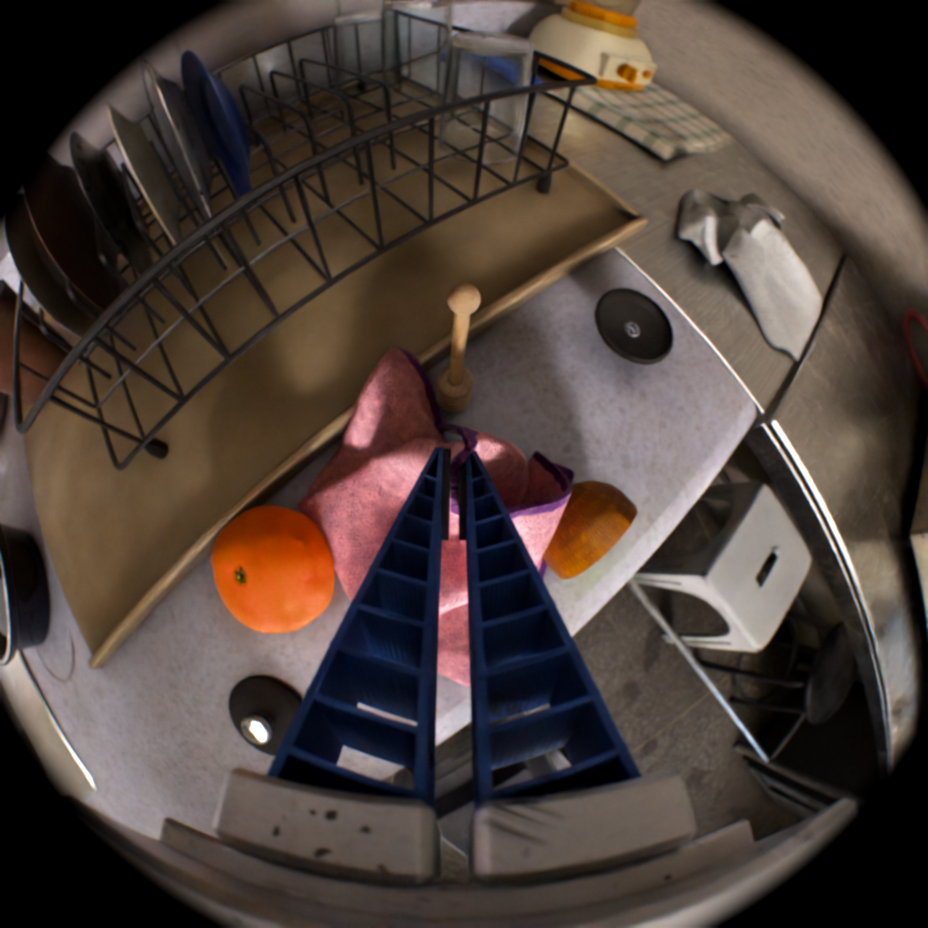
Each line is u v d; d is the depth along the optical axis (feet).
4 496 0.634
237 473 0.718
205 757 0.586
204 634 0.657
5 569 0.419
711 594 2.262
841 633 2.037
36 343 0.565
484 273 0.850
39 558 0.602
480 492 0.366
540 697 0.210
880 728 0.713
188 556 0.641
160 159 0.495
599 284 0.888
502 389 0.809
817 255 1.078
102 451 0.697
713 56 0.867
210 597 0.676
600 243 0.858
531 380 0.818
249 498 0.676
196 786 0.558
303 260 0.832
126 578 0.644
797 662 3.503
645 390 0.835
